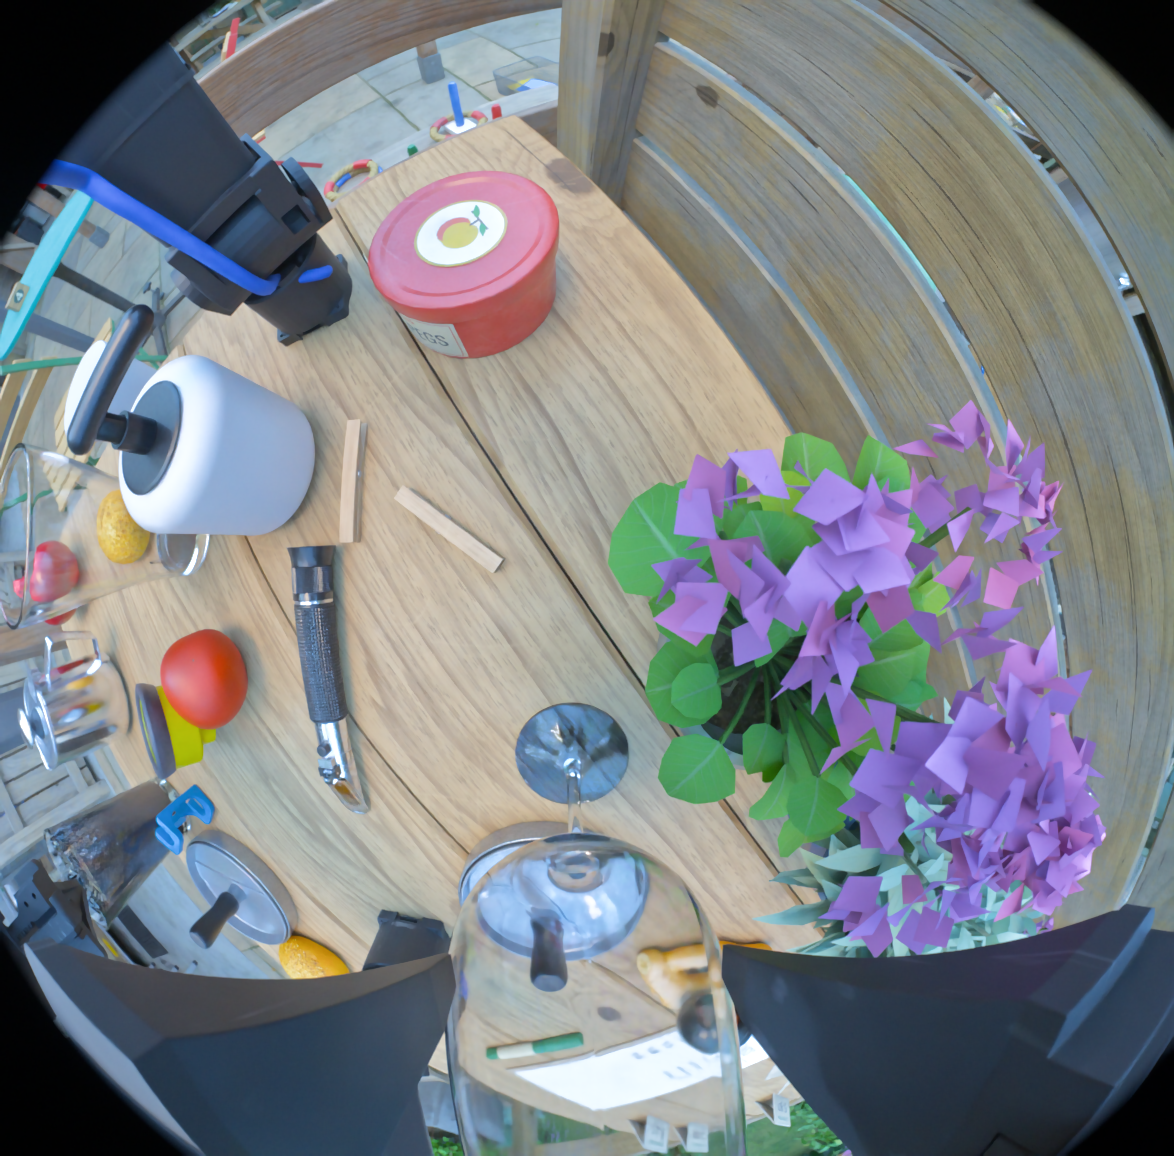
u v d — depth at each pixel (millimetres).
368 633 228
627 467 239
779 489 65
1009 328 149
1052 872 51
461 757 242
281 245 111
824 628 60
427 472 225
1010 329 149
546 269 172
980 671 342
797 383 374
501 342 211
